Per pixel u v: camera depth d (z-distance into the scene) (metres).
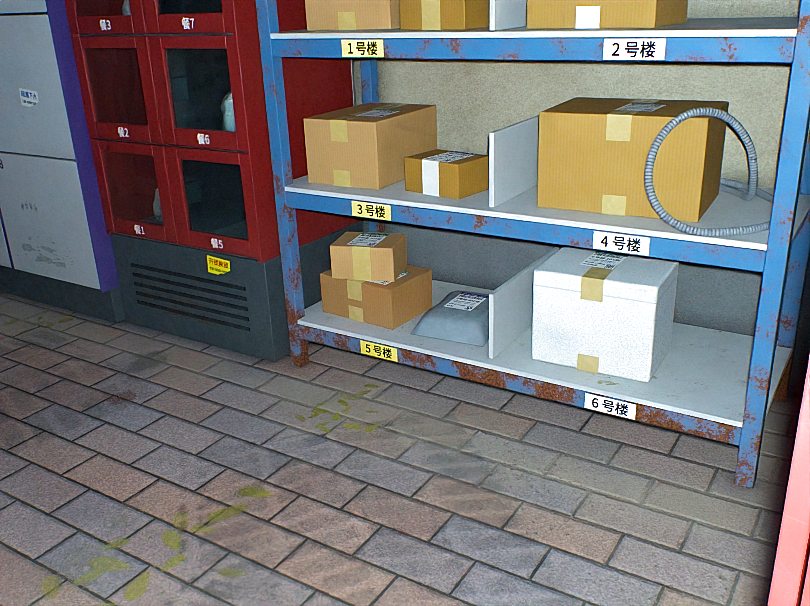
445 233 2.278
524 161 1.790
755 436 1.520
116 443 1.811
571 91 1.946
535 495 1.566
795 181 1.334
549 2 1.535
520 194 1.794
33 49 2.210
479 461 1.686
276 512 1.547
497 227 1.672
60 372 2.172
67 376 2.147
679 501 1.531
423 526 1.489
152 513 1.559
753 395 1.495
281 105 1.899
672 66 1.801
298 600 1.320
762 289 1.421
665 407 1.603
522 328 1.949
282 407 1.940
